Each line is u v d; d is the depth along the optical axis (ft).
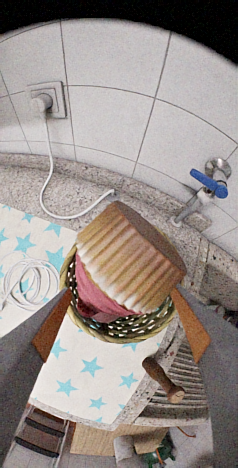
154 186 0.960
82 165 1.013
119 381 0.875
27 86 0.362
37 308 0.981
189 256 1.036
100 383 0.875
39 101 0.441
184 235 1.068
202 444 1.138
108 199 1.118
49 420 3.071
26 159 1.099
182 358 1.430
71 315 0.675
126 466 0.610
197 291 1.048
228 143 0.336
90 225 0.239
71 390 0.865
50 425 2.856
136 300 0.196
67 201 1.131
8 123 0.706
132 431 1.228
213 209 0.816
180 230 1.076
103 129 0.656
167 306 0.745
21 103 0.512
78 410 0.826
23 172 1.216
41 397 0.848
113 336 0.703
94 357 0.915
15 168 1.236
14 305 0.971
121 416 0.807
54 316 0.242
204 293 1.857
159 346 0.919
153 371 0.709
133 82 0.288
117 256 0.184
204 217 0.924
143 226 0.214
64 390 0.865
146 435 1.189
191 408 0.943
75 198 1.135
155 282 0.183
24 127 0.750
